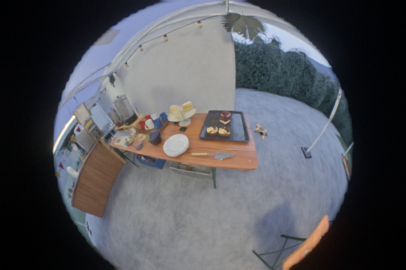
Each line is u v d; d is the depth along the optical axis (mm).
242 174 1136
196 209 923
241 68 2928
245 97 2989
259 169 1124
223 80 748
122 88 900
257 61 2356
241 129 636
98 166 905
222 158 492
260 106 2385
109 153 1213
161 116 838
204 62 621
